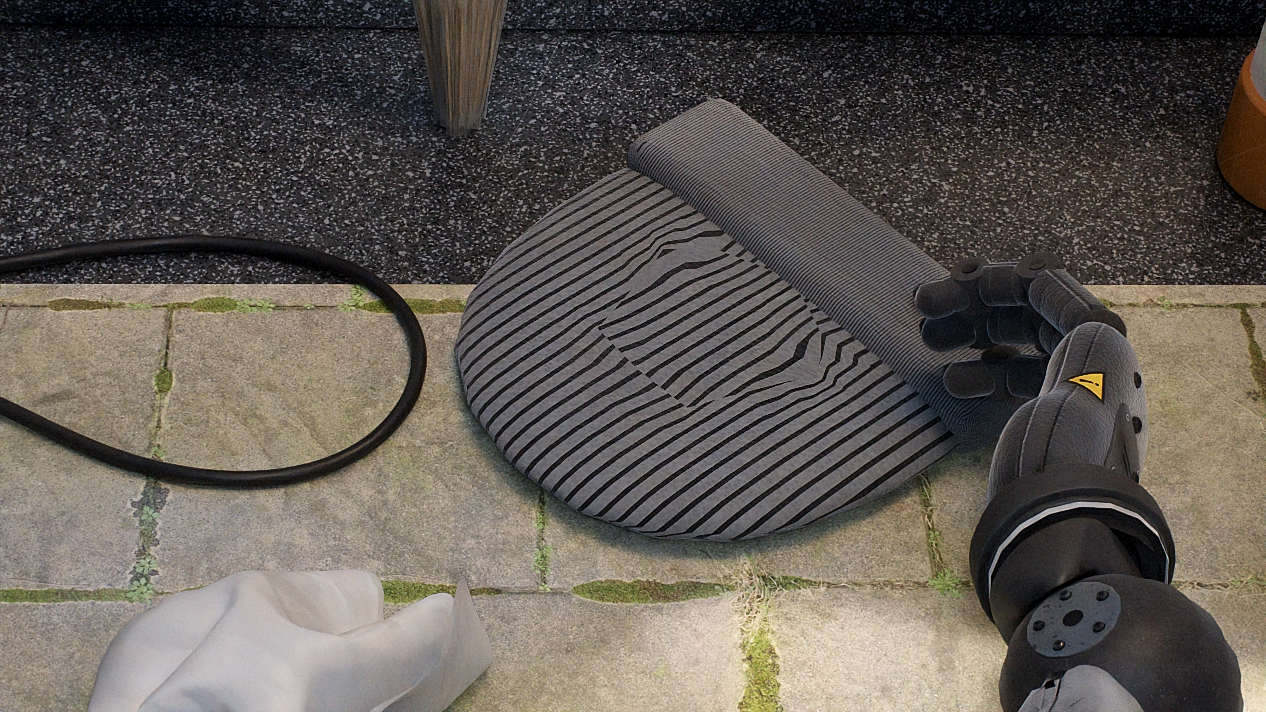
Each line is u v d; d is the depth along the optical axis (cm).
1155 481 97.6
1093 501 77.0
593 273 100.7
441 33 115.0
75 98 110.3
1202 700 70.1
